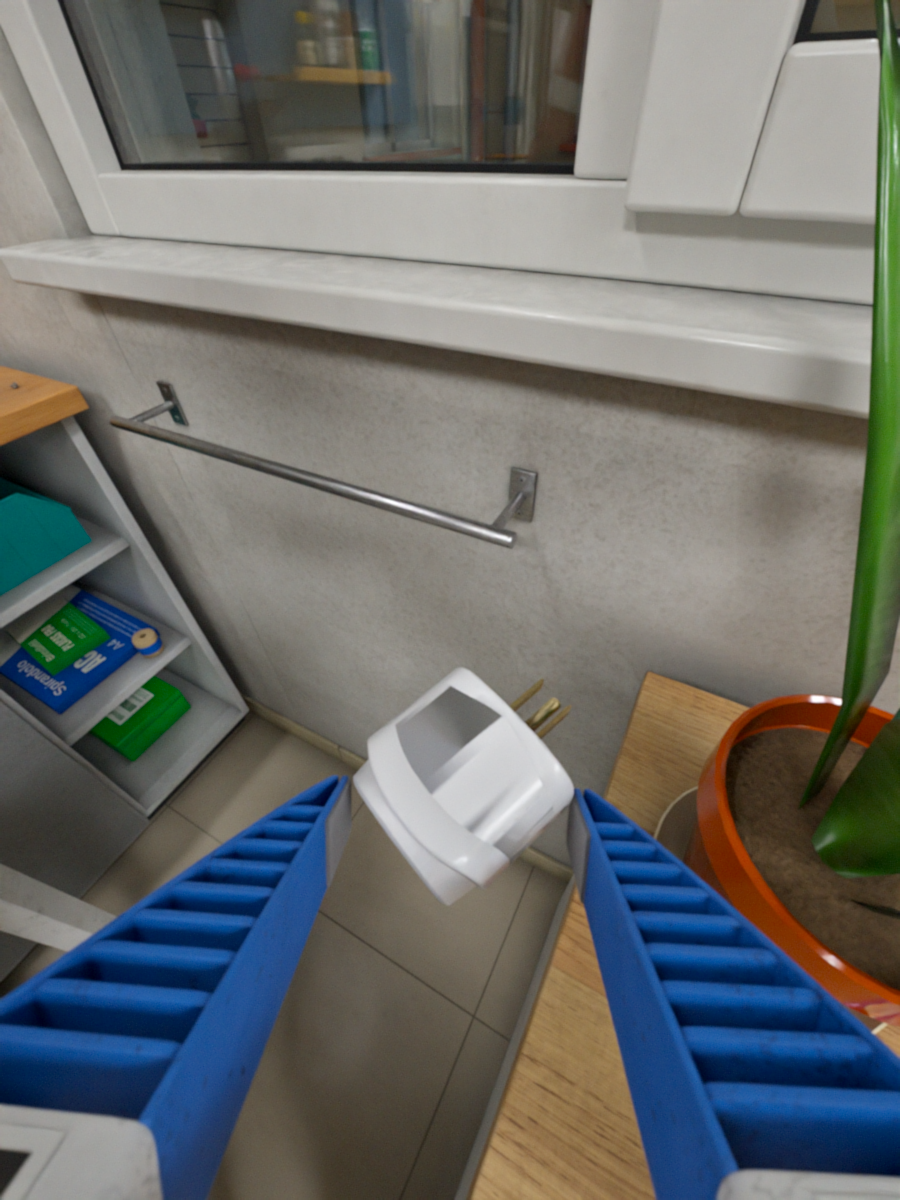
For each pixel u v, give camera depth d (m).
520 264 0.335
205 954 0.084
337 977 0.888
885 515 0.174
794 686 0.422
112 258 0.410
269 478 0.592
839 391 0.229
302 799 0.138
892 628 0.201
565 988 0.289
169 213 0.443
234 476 0.626
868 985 0.180
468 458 0.432
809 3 0.219
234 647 1.048
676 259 0.293
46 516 0.737
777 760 0.271
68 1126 0.058
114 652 0.948
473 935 0.930
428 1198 0.700
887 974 0.203
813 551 0.341
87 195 0.475
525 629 0.546
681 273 0.296
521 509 0.435
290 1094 0.780
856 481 0.301
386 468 0.488
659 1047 0.077
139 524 0.869
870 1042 0.073
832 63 0.206
